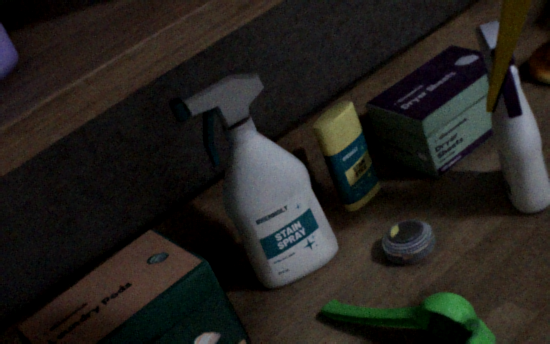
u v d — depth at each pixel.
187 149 0.956
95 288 0.804
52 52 0.564
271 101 1.004
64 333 0.756
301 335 0.821
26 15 0.711
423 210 0.923
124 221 0.933
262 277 0.894
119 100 0.504
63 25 0.620
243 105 0.810
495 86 0.482
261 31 0.970
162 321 0.755
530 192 0.824
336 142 0.928
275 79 0.999
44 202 0.872
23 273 0.879
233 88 0.799
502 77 0.475
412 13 1.095
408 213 0.929
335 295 0.855
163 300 0.751
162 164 0.942
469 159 0.974
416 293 0.809
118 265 0.825
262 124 1.005
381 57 1.084
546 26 1.194
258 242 0.867
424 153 0.955
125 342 0.736
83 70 0.497
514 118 0.798
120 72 0.499
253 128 0.827
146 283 0.777
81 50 0.538
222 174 0.984
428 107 0.944
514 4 0.434
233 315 0.807
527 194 0.827
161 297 0.751
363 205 0.977
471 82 0.956
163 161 0.942
